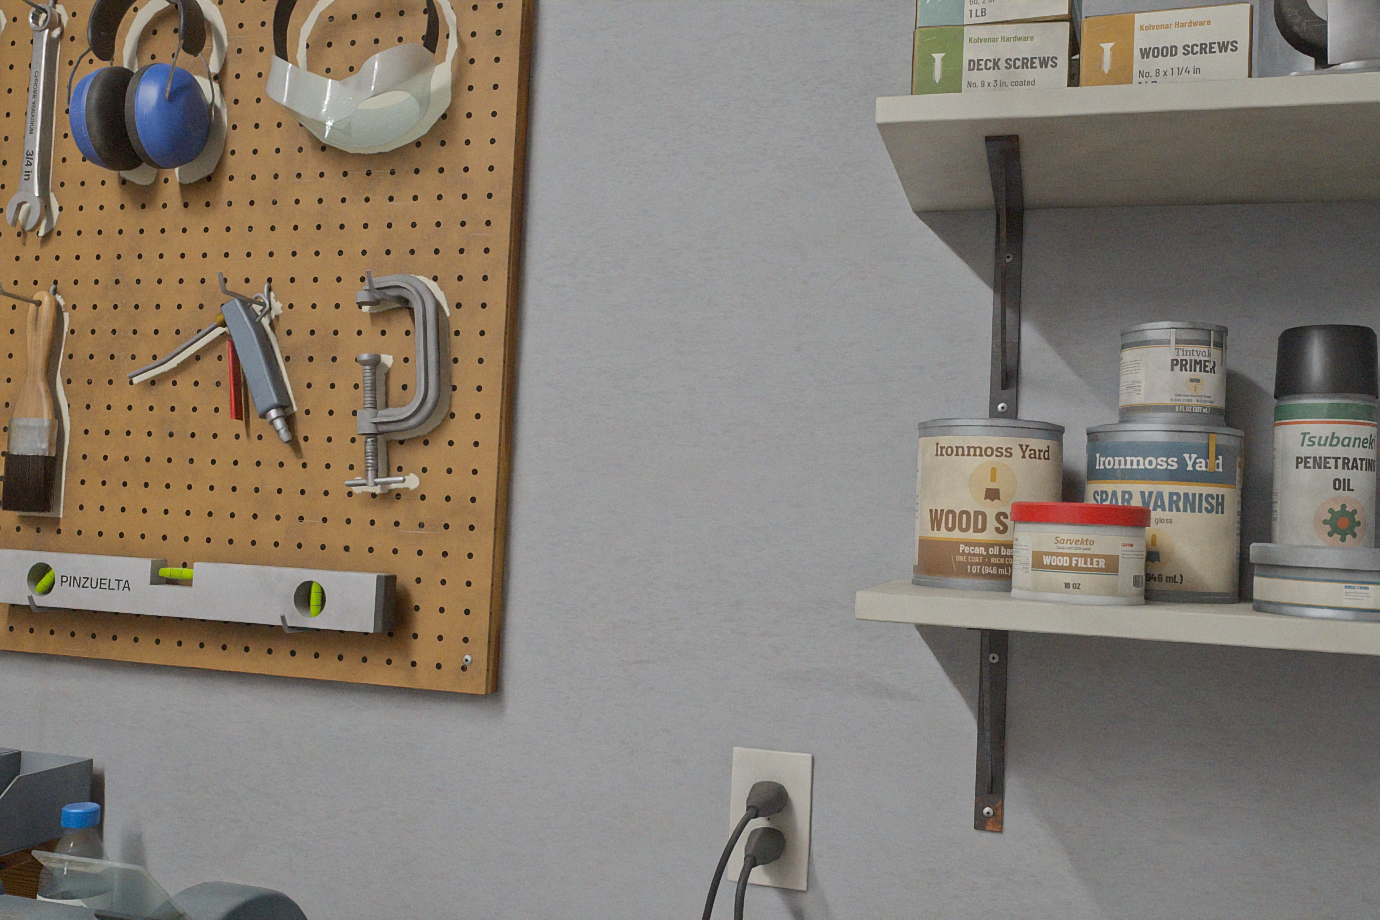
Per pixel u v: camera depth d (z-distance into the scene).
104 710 1.242
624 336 1.109
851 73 1.064
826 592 1.046
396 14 1.162
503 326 1.114
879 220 1.050
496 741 1.122
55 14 1.258
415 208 1.145
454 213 1.134
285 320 1.178
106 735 1.240
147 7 1.241
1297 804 0.937
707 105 1.099
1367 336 0.861
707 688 1.070
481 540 1.109
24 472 1.226
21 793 1.136
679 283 1.097
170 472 1.205
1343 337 0.858
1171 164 0.876
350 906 1.154
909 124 0.815
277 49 1.146
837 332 1.055
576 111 1.134
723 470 1.077
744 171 1.086
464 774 1.129
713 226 1.091
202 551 1.190
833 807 1.034
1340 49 0.763
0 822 1.114
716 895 1.058
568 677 1.106
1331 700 0.935
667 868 1.071
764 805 0.993
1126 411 0.902
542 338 1.131
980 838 1.000
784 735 1.049
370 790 1.155
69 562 1.185
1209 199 0.961
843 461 1.048
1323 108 0.749
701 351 1.088
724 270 1.086
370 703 1.160
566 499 1.116
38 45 1.256
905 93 1.050
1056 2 0.824
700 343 1.089
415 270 1.142
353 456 1.149
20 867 1.207
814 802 1.039
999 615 0.778
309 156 1.180
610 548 1.102
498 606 1.120
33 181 1.246
